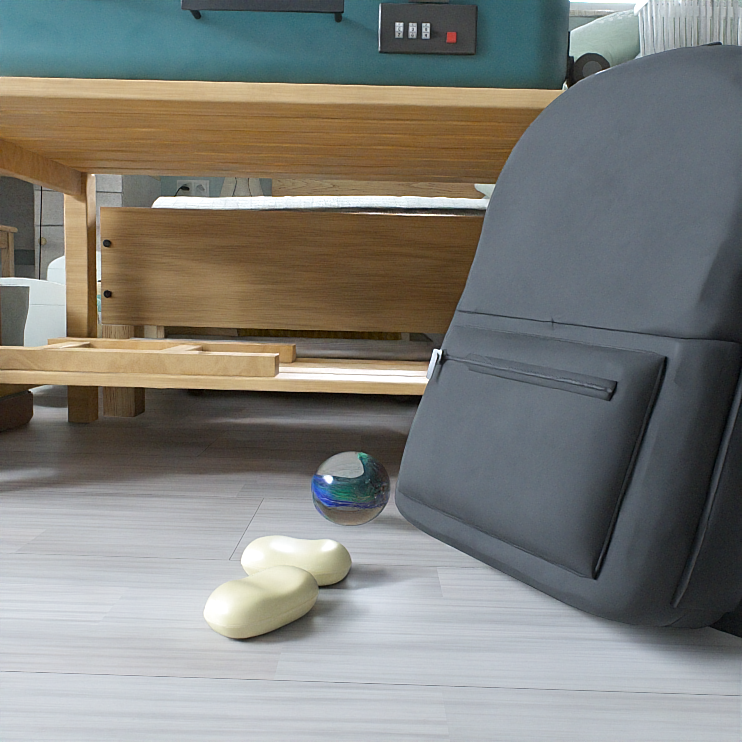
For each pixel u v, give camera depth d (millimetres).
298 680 438
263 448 1080
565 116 597
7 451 1016
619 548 445
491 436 510
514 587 587
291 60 762
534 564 485
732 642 502
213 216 1270
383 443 1140
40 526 704
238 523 730
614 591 444
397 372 900
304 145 947
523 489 479
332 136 881
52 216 2828
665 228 490
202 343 983
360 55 759
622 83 564
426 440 560
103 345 985
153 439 1123
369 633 501
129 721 392
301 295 1282
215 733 383
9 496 801
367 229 1268
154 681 432
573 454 459
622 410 453
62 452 1019
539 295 557
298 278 1279
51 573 590
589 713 411
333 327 1287
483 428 518
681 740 388
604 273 516
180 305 1287
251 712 403
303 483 889
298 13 756
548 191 581
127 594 554
